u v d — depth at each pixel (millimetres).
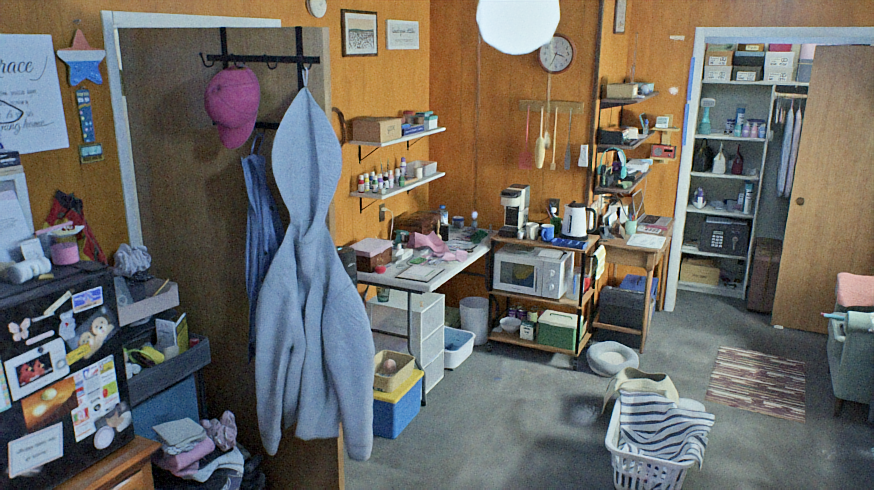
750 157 5582
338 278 2149
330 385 2262
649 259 4346
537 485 3183
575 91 4244
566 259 4278
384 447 3472
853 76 4377
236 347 2541
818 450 3475
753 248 5750
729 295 5577
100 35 2352
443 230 4414
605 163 4647
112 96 2416
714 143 5675
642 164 4824
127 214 2540
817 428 3674
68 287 1813
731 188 5706
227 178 2348
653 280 5106
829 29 4346
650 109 4958
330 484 2506
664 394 3513
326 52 2066
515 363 4390
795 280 4836
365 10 3832
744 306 5371
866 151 4450
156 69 2364
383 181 4012
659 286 5259
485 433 3603
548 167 4445
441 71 4604
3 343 1672
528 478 3234
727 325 5007
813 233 4710
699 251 5592
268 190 2237
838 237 4648
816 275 4768
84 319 1871
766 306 5166
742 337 4804
